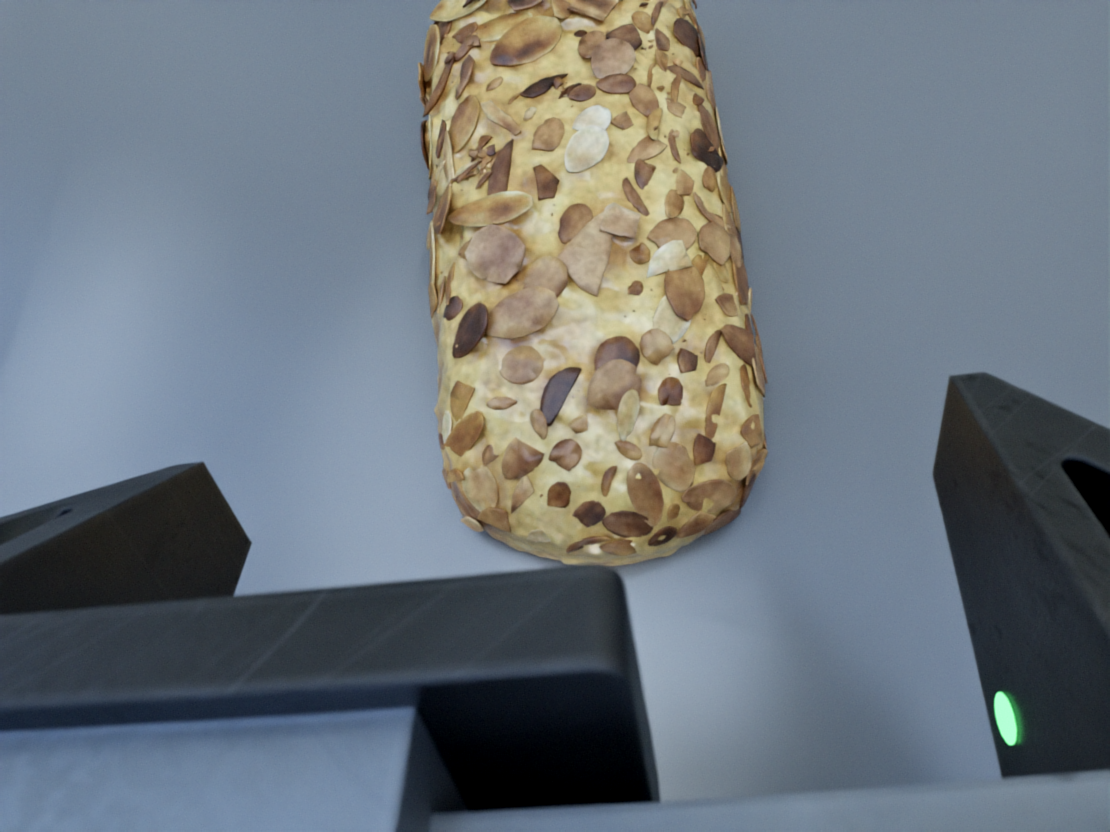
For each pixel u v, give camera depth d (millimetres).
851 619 159
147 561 93
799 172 192
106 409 190
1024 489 80
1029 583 80
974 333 175
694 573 165
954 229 184
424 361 186
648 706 158
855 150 193
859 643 157
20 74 228
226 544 110
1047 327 174
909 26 203
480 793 52
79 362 195
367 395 185
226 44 223
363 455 180
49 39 231
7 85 227
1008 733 88
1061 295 176
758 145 196
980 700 152
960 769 149
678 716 156
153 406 189
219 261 200
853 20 205
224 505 111
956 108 194
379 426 182
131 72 224
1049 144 188
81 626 51
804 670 157
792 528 166
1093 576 70
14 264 206
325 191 204
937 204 186
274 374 189
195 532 103
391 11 221
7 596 72
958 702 152
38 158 217
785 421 173
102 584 85
